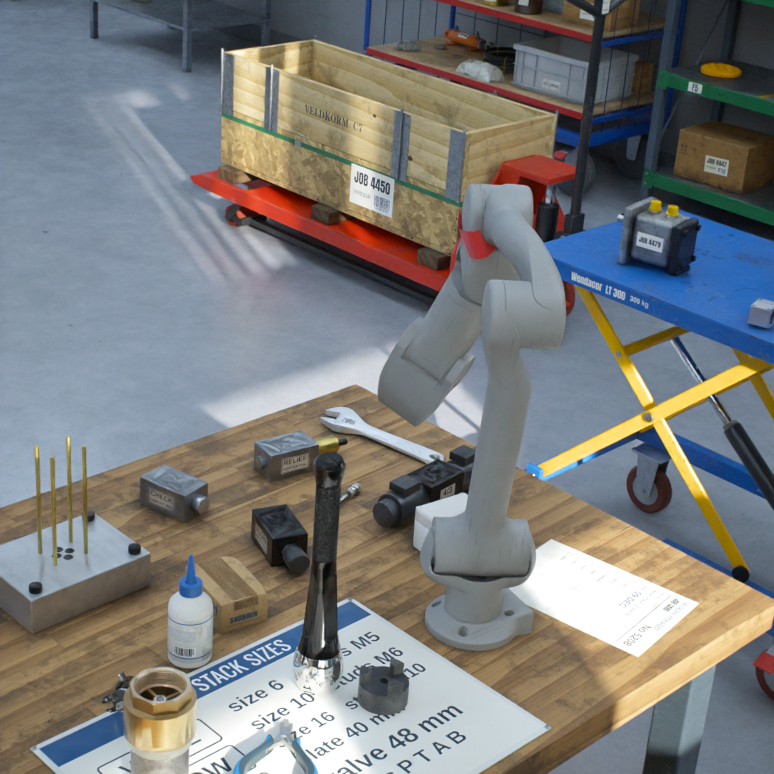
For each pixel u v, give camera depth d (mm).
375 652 1674
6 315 4574
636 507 3759
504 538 1660
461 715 1583
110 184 5758
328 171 5003
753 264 3197
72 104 6729
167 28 8217
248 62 5161
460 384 4342
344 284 4985
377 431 2142
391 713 1575
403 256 4792
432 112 5148
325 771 1489
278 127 5139
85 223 5350
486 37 6853
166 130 6459
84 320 4578
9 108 6605
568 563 1873
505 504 1625
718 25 5962
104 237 5235
